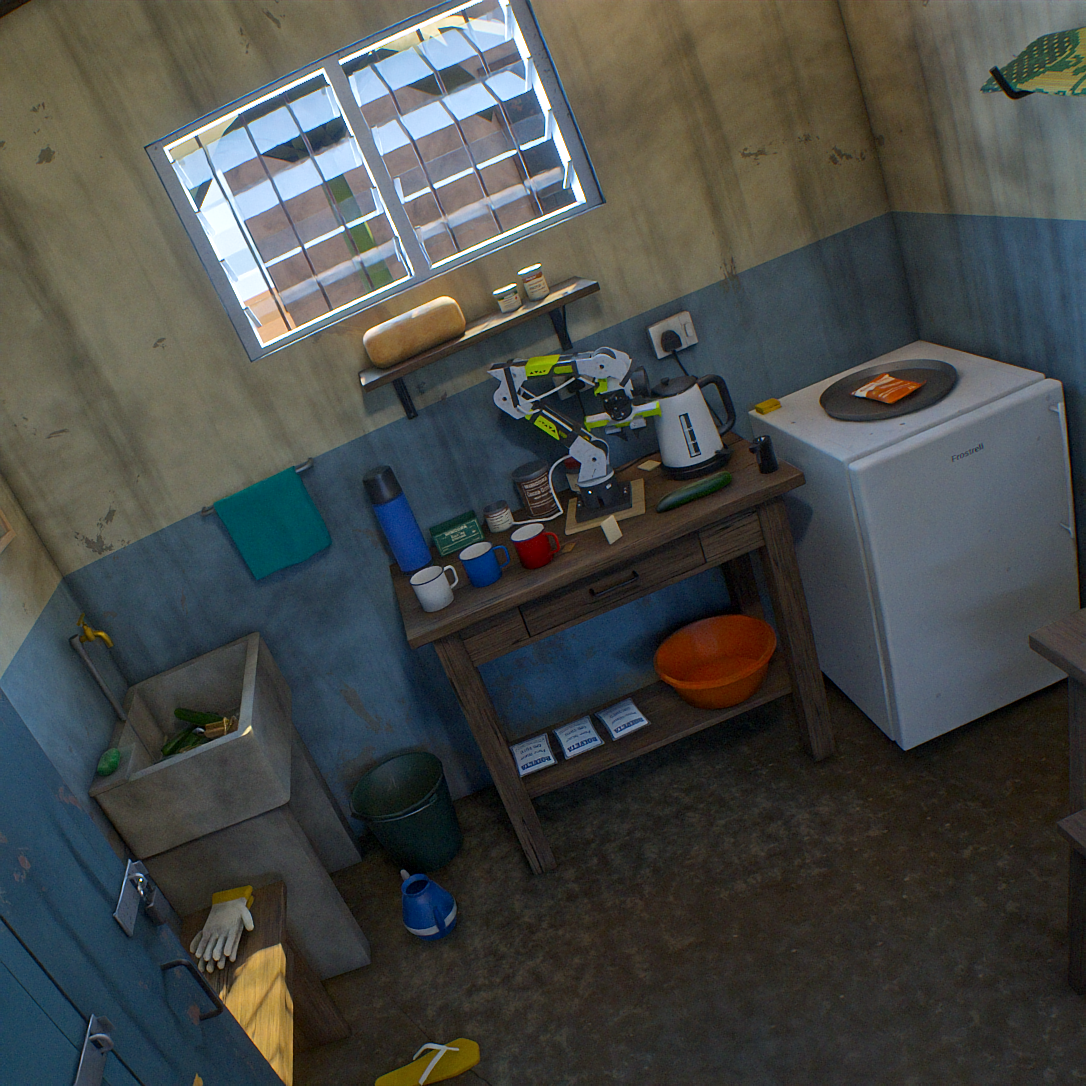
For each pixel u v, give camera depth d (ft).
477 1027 7.239
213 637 9.055
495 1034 7.099
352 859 9.727
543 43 6.767
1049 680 6.961
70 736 7.607
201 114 6.974
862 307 7.582
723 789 8.178
